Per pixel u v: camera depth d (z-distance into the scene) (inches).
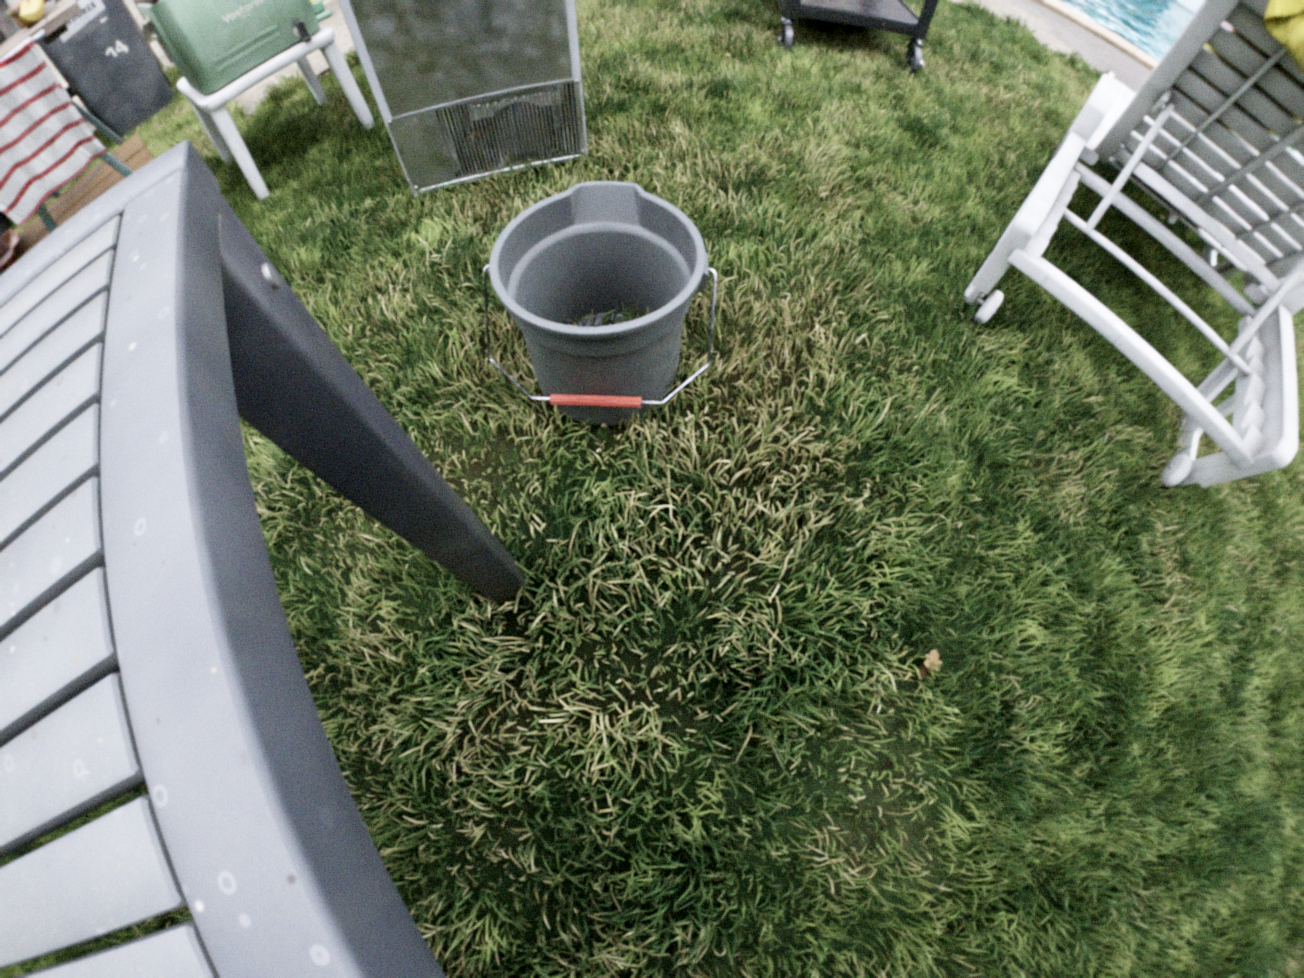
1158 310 43.00
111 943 22.34
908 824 27.21
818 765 28.82
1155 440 36.74
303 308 10.62
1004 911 23.28
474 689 29.95
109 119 59.30
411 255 42.67
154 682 3.22
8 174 23.36
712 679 31.11
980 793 26.36
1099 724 28.41
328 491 35.07
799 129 52.07
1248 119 18.92
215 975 2.46
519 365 38.31
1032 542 33.19
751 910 25.82
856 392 37.02
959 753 28.26
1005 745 27.80
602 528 34.78
